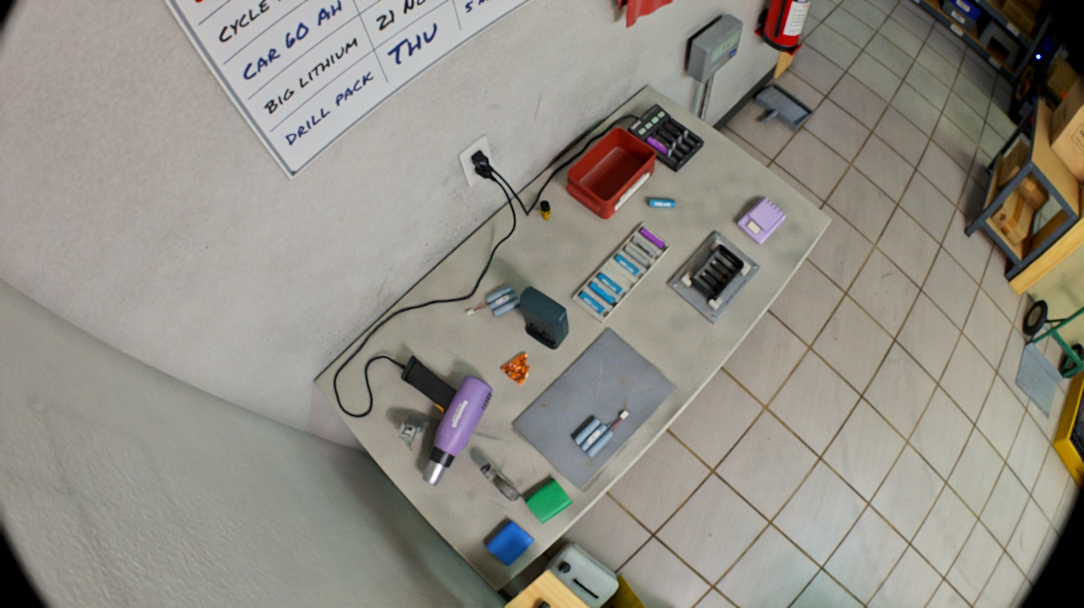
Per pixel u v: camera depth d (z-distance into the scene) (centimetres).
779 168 220.9
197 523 56.1
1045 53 188.3
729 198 130.9
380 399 118.6
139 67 46.8
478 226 134.7
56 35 34.1
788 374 184.9
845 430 173.0
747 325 117.3
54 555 26.4
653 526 169.0
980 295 185.0
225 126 63.5
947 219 202.3
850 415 175.0
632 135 130.8
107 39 40.6
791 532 160.9
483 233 133.2
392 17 72.5
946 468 158.3
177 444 67.3
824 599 147.5
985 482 151.0
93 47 39.6
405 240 115.5
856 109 231.9
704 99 174.1
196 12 48.2
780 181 131.6
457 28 83.8
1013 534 136.3
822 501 163.7
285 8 58.0
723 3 148.6
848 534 156.5
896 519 154.8
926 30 257.6
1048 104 216.5
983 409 164.4
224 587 49.7
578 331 120.9
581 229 131.1
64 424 42.0
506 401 116.0
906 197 209.2
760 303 119.0
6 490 25.1
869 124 227.5
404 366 117.4
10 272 43.6
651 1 108.5
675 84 163.9
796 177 218.4
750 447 176.0
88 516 35.7
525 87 110.0
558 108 124.9
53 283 51.5
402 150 95.9
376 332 125.3
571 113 130.7
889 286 193.4
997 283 185.7
